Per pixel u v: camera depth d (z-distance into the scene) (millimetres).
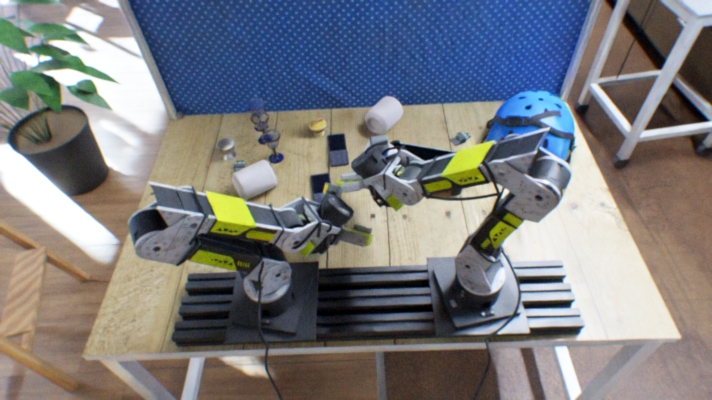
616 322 1009
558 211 1207
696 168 2295
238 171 1251
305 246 914
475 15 1282
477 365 1729
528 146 673
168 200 701
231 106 1505
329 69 1405
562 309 990
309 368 1752
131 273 1148
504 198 783
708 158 2334
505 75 1429
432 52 1366
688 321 1802
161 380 1752
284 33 1315
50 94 1708
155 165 1389
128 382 1167
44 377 1640
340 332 981
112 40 3330
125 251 1192
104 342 1036
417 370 1728
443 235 1176
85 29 3445
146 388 1202
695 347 1738
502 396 1656
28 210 2330
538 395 1653
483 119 1450
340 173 1331
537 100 1278
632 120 2537
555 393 1655
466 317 966
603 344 1030
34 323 1567
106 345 1032
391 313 1046
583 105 2546
